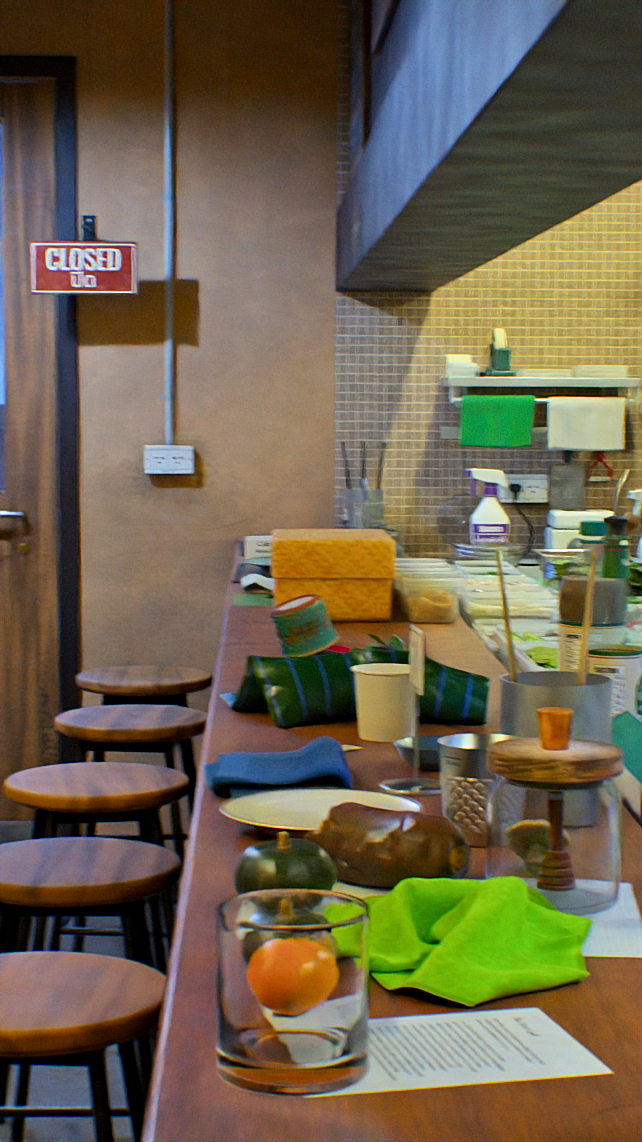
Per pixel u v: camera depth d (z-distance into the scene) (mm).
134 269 5025
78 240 5189
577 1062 1179
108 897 2818
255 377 5232
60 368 5205
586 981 1341
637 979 1346
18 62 5133
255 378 5233
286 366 5232
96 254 5019
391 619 3407
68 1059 2246
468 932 1319
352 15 4584
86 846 3053
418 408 5251
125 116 5164
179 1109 1101
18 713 5334
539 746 1541
